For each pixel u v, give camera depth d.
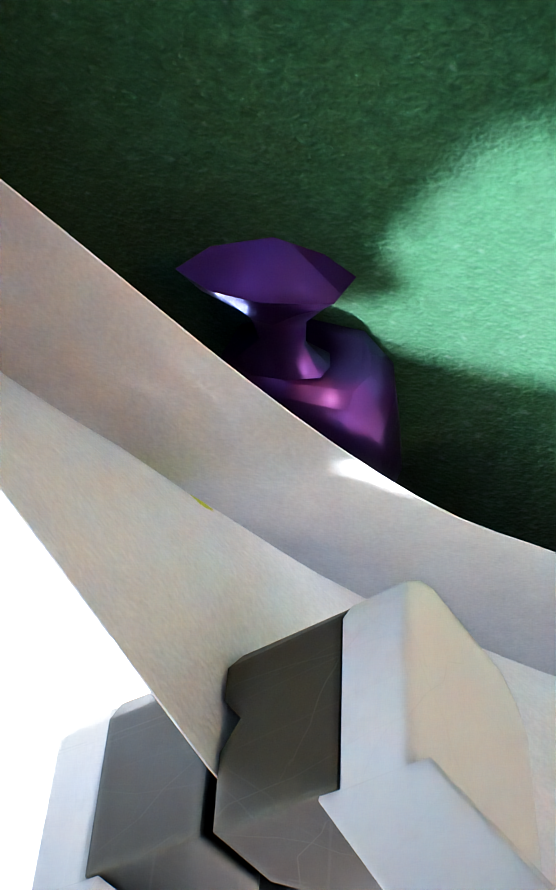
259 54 0.100
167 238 0.119
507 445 0.137
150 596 0.095
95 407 0.123
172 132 0.108
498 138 0.103
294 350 0.118
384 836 0.078
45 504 0.091
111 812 0.094
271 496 0.126
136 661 0.089
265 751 0.089
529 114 0.101
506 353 0.125
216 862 0.089
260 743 0.090
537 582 0.138
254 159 0.110
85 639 0.160
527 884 0.069
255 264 0.110
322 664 0.092
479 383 0.129
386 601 0.093
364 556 0.134
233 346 0.123
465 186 0.108
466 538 0.126
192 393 0.115
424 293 0.120
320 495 0.123
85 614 0.156
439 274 0.117
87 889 0.089
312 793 0.084
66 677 0.165
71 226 0.120
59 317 0.113
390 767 0.082
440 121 0.103
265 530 0.133
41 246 0.107
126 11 0.099
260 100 0.104
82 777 0.098
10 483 0.088
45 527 0.089
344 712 0.087
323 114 0.104
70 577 0.087
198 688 0.094
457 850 0.074
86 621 0.157
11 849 0.185
